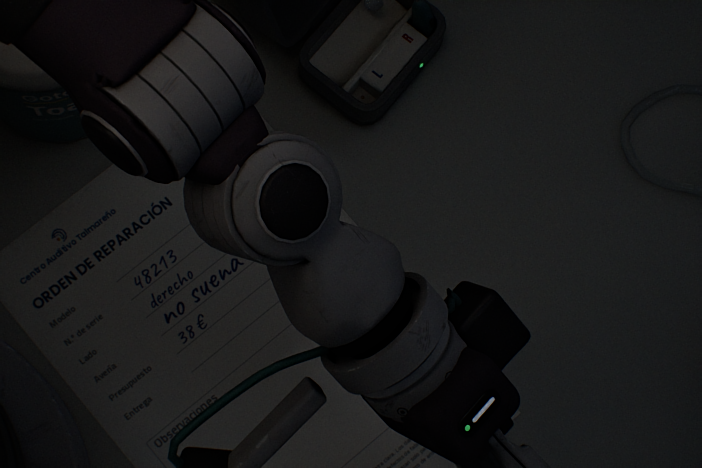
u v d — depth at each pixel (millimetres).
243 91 448
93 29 428
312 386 500
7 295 670
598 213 692
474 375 492
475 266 683
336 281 472
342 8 690
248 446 503
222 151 451
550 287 682
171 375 664
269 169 453
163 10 435
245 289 675
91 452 655
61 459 607
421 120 701
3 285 672
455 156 697
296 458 657
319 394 500
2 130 691
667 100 708
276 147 455
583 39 714
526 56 711
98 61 430
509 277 683
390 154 696
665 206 694
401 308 488
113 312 670
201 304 673
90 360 664
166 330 669
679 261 688
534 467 511
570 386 671
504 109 704
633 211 693
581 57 712
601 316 680
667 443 666
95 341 667
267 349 669
